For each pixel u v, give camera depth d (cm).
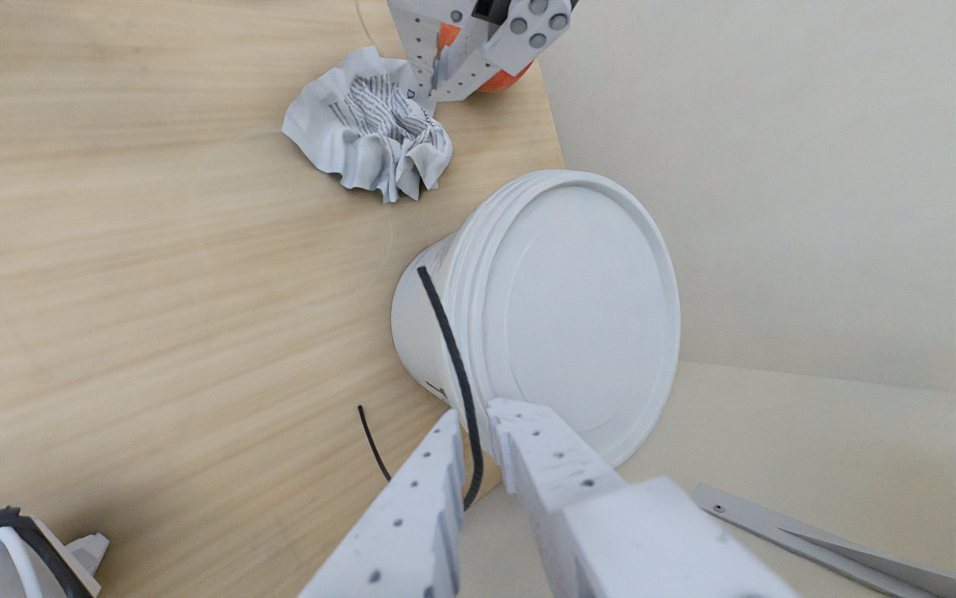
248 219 21.3
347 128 23.5
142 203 18.7
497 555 26.3
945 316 27.0
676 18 34.4
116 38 18.3
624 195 18.9
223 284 20.5
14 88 16.4
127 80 18.5
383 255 25.9
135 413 18.3
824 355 33.9
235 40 21.2
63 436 16.9
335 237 24.0
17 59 16.5
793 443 28.0
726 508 24.0
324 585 5.1
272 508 21.5
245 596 20.6
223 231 20.6
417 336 20.1
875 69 25.8
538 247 16.3
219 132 20.6
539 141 35.1
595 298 18.4
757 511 23.1
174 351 19.2
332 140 23.4
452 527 7.0
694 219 39.2
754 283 36.6
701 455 29.7
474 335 13.5
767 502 23.9
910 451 24.3
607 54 40.9
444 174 28.9
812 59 28.1
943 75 23.6
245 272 21.1
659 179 40.8
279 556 21.6
